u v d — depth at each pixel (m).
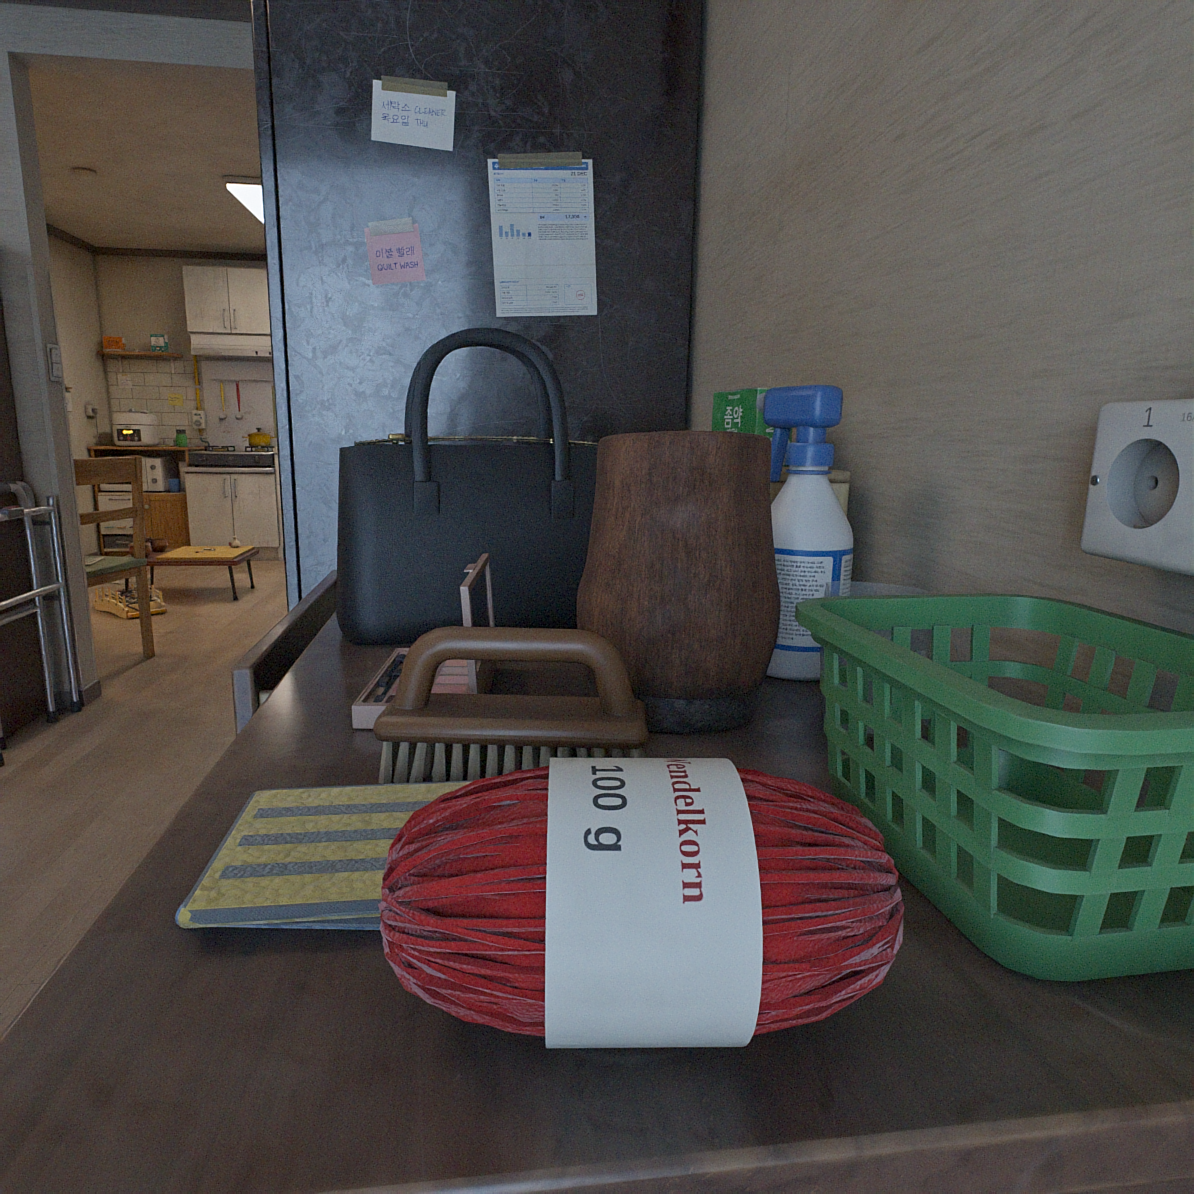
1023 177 0.483
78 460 3.030
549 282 1.168
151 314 6.173
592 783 0.230
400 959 0.227
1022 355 0.486
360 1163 0.199
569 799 0.224
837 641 0.337
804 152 0.803
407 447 0.678
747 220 0.974
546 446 0.720
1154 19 0.389
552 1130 0.209
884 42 0.645
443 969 0.215
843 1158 0.206
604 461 0.484
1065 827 0.245
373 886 0.294
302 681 0.576
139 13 2.496
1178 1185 0.240
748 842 0.216
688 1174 0.201
